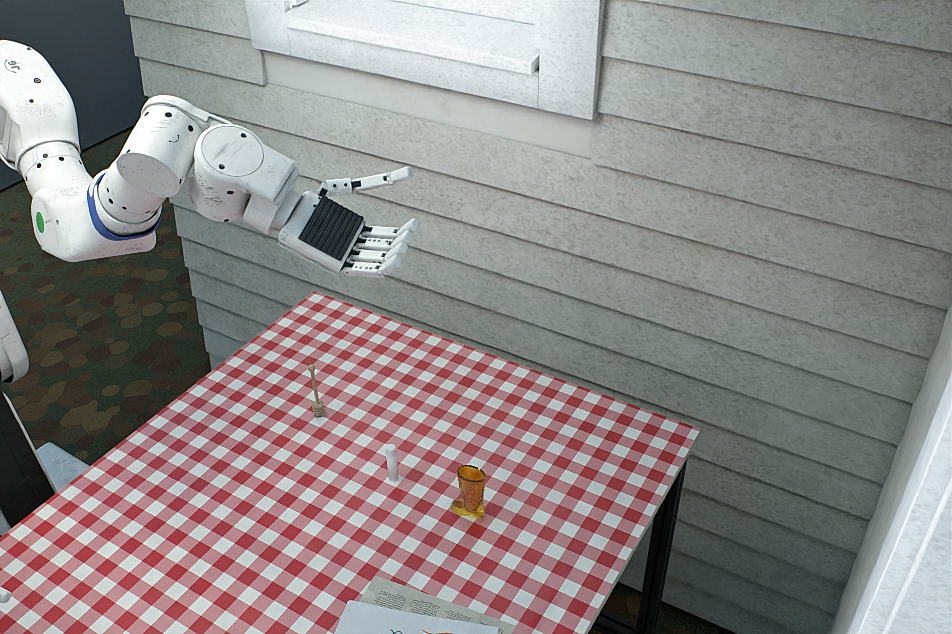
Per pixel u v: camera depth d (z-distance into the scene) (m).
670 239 1.610
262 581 1.266
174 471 1.443
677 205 1.562
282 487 1.413
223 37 1.929
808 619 1.926
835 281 1.484
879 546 1.113
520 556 1.297
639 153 1.545
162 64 2.080
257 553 1.307
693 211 1.552
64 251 1.164
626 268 1.684
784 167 1.425
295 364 1.663
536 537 1.325
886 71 1.265
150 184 1.038
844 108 1.328
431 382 1.616
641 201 1.595
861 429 1.598
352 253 1.082
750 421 1.725
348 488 1.410
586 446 1.478
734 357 1.671
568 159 1.635
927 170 1.304
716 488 1.863
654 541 1.650
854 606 1.174
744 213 1.505
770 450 1.742
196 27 1.942
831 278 1.486
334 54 1.763
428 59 1.652
